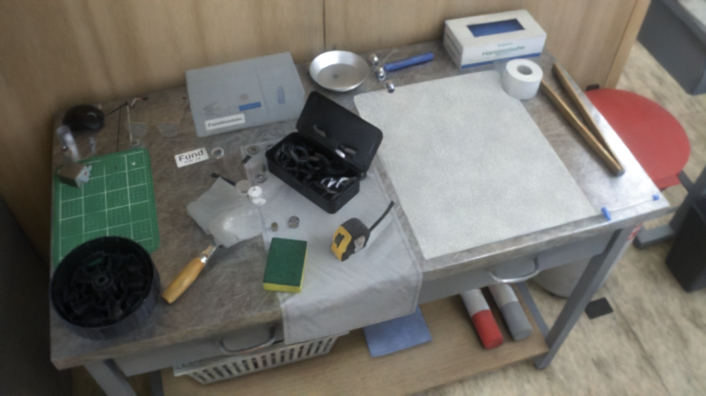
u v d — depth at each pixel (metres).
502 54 1.567
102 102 1.496
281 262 1.155
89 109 1.431
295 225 1.233
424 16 1.585
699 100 2.845
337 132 1.306
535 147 1.390
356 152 1.280
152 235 1.228
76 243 1.214
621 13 1.771
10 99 1.405
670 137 1.676
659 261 2.247
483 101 1.487
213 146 1.391
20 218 1.704
